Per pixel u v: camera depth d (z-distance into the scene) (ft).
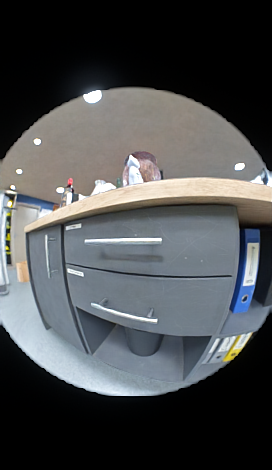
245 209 0.505
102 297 0.844
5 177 3.262
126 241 0.587
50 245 1.171
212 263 0.533
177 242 0.618
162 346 1.359
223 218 0.499
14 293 2.586
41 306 1.599
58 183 6.730
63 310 1.153
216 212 0.516
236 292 0.758
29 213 7.770
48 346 1.157
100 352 1.218
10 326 1.069
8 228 5.414
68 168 5.255
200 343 0.680
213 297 0.519
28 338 1.086
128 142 3.870
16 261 6.375
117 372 0.963
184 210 0.595
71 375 0.704
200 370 0.643
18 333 1.042
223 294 0.492
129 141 3.802
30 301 2.553
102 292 0.841
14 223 6.191
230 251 0.484
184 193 0.498
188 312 0.581
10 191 4.641
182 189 0.500
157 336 1.134
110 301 0.813
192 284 0.580
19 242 6.833
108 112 2.061
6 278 2.998
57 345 1.286
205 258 0.552
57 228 1.089
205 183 0.447
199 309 0.552
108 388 0.615
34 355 0.763
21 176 4.123
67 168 5.226
